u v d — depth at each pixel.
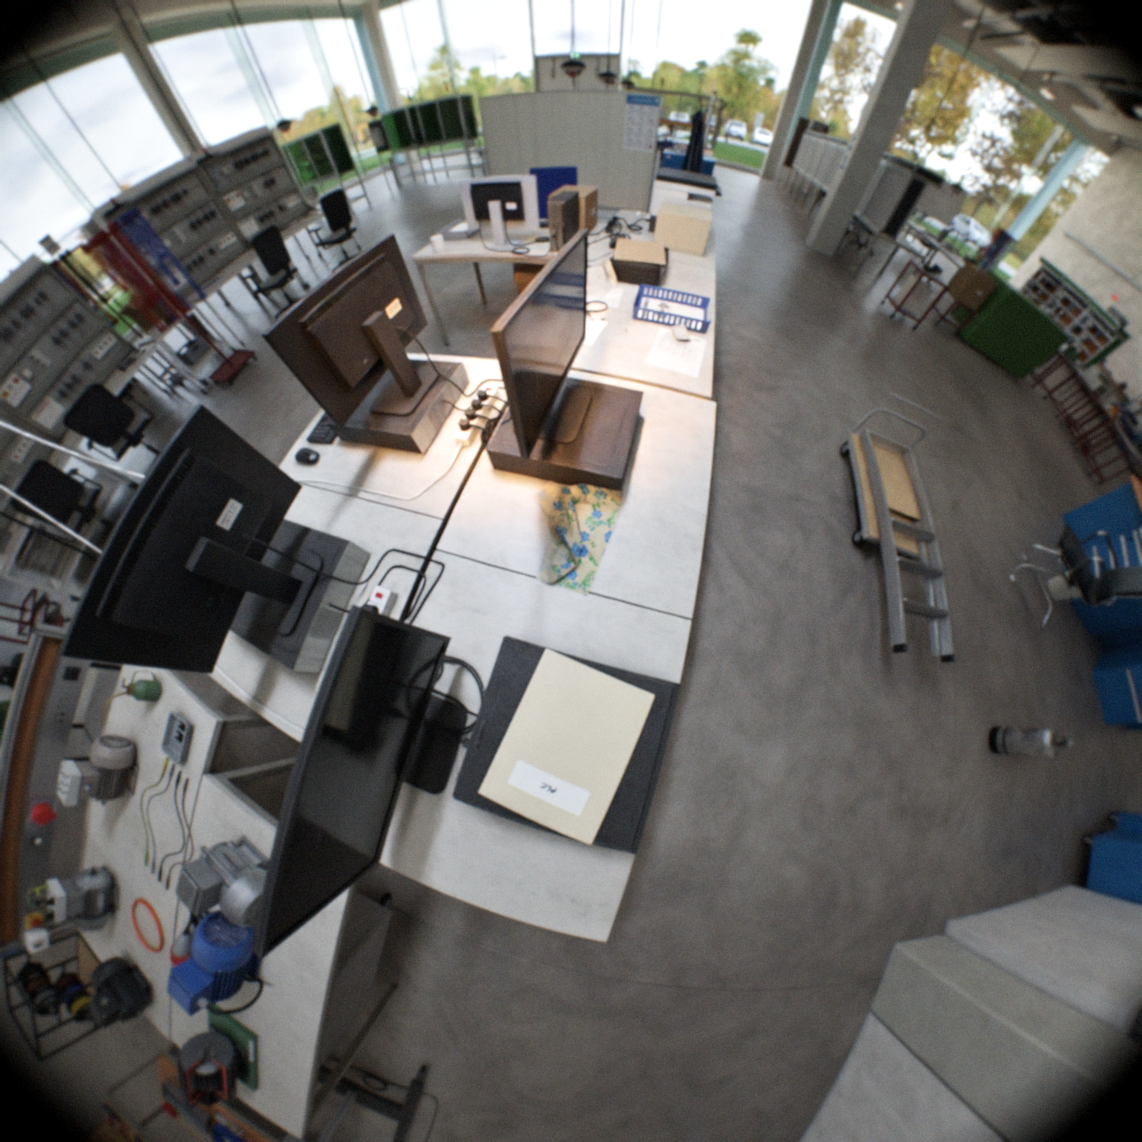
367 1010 0.753
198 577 0.432
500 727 0.572
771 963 0.860
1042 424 2.349
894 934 0.817
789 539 1.630
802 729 1.276
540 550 0.802
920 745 1.188
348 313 0.584
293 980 0.380
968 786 1.061
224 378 2.283
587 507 0.843
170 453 0.350
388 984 0.829
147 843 0.451
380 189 5.774
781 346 2.315
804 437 1.912
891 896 0.908
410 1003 0.797
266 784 1.159
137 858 0.426
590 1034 0.762
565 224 1.318
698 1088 0.584
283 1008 0.337
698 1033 0.736
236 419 2.117
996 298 2.143
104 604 0.274
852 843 1.049
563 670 0.603
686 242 1.453
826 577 1.548
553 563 0.783
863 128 1.774
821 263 3.325
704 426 0.954
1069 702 1.118
